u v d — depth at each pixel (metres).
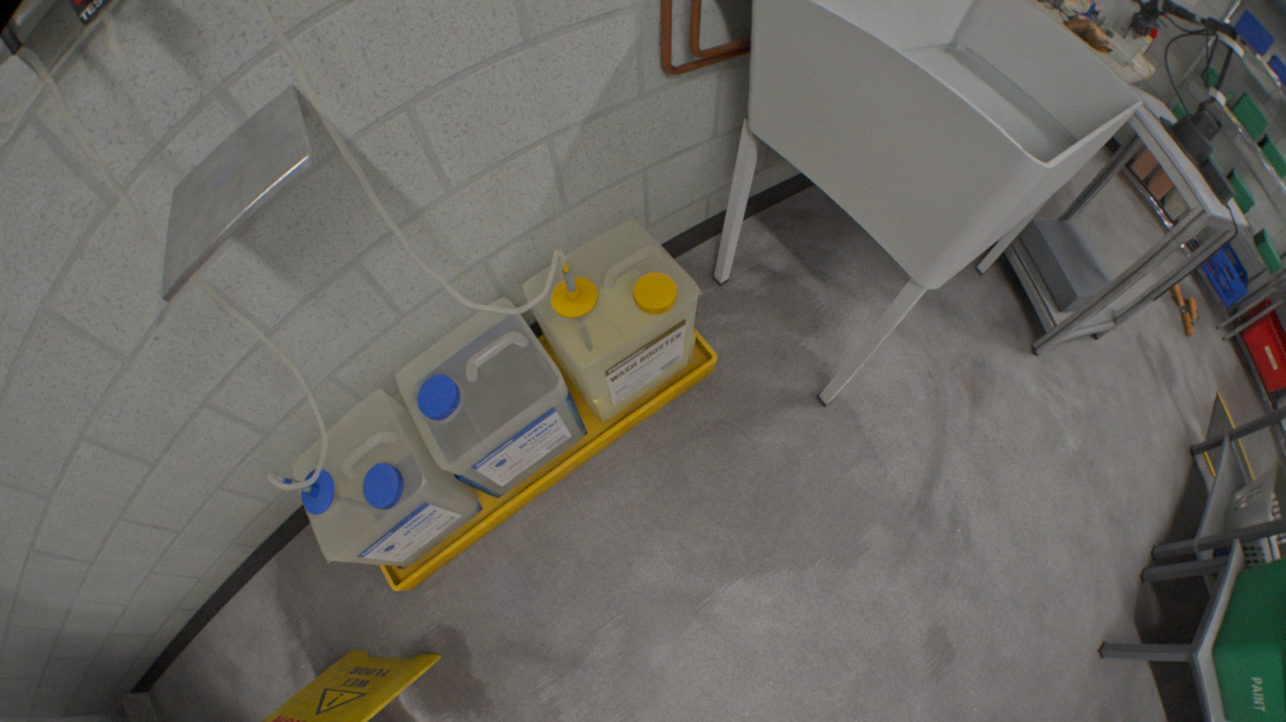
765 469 1.199
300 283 0.615
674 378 1.224
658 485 1.189
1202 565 0.792
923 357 1.283
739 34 0.719
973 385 1.262
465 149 0.641
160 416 0.529
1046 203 1.506
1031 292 1.219
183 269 0.274
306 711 0.702
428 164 0.618
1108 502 1.159
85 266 0.256
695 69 0.759
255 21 0.241
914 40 0.774
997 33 0.729
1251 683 0.419
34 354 0.227
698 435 1.222
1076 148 0.387
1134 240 1.503
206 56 0.226
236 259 0.483
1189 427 1.233
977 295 1.349
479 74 0.533
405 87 0.475
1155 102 0.593
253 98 0.323
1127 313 1.115
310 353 0.746
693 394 1.250
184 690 0.981
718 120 0.936
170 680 0.983
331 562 1.130
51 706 0.445
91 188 0.202
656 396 1.212
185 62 0.209
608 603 1.116
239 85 0.294
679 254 1.356
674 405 1.242
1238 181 0.819
